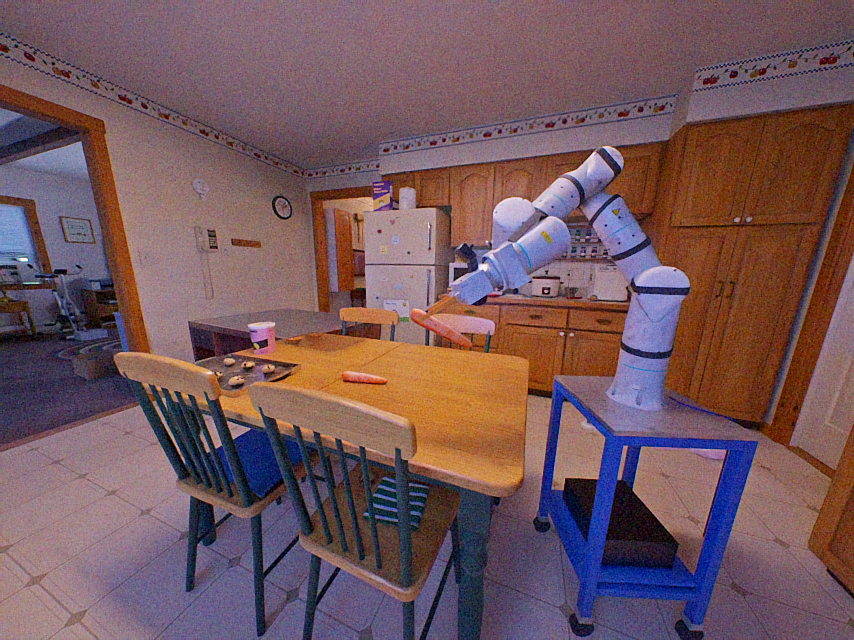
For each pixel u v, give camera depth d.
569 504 1.059
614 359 2.163
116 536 1.150
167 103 2.188
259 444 1.017
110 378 2.739
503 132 2.366
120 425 1.943
